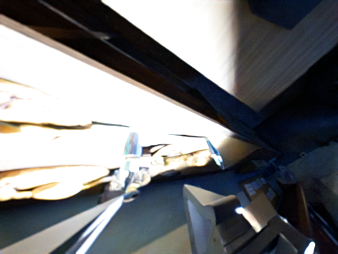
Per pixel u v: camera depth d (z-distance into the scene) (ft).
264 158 3.052
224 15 0.429
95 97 0.349
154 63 1.722
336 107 4.517
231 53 0.554
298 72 0.921
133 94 0.390
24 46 0.230
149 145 0.624
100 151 0.512
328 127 4.319
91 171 0.534
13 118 0.273
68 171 0.477
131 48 1.487
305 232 1.193
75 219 0.167
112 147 0.524
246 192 2.041
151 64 1.715
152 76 1.122
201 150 0.933
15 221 0.519
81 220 0.166
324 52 0.870
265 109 4.938
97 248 0.605
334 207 3.280
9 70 0.244
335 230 2.114
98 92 0.342
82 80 0.307
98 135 0.447
